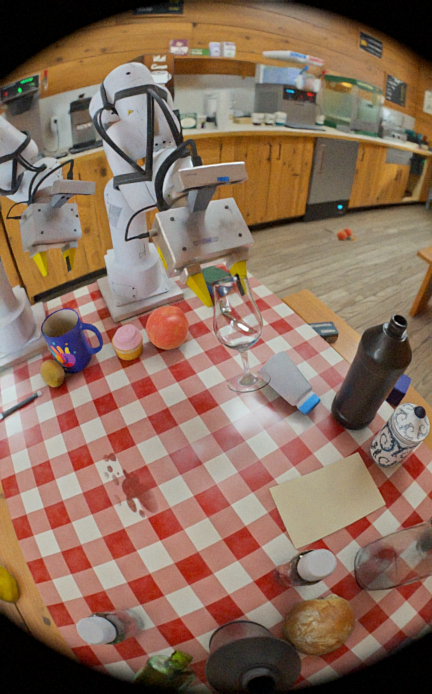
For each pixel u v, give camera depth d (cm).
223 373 60.4
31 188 47.1
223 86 195.5
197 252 41.0
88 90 147.1
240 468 47.7
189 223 41.3
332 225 276.3
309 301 122.6
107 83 36.2
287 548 38.6
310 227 268.6
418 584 31.3
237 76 192.6
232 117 197.8
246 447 50.2
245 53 177.4
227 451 49.7
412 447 41.1
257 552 38.3
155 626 29.1
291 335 67.8
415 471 46.0
